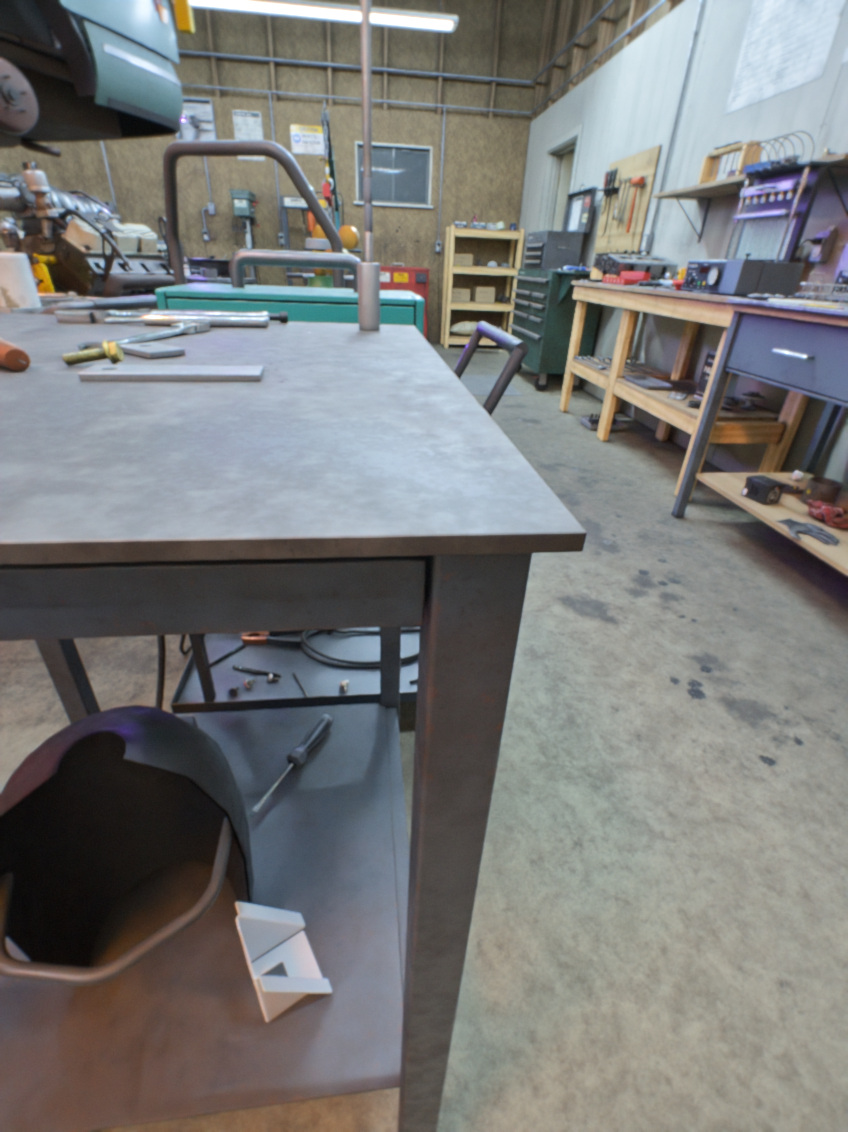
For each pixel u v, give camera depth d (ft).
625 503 8.167
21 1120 1.600
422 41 18.595
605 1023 2.520
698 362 10.301
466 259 20.928
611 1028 2.504
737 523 7.676
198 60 18.192
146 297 4.555
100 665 4.537
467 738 0.749
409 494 0.618
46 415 0.843
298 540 0.516
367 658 4.106
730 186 8.441
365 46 1.624
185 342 1.575
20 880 1.735
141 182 19.378
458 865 0.914
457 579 0.608
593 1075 2.355
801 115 7.803
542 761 3.841
